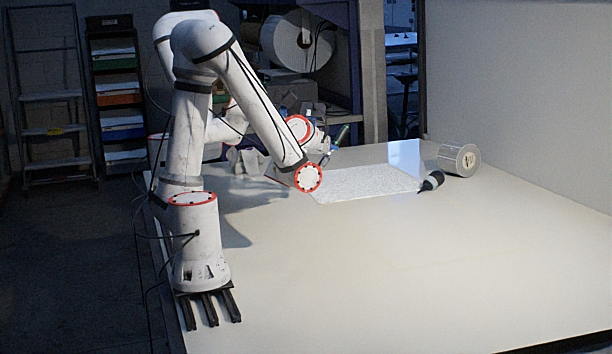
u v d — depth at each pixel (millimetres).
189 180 1793
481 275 1760
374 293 1693
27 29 6177
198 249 1687
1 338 3347
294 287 1753
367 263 1878
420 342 1450
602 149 2129
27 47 6209
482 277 1748
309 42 3629
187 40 1686
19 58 6210
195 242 1682
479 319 1533
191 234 1671
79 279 4004
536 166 2479
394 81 11360
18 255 4445
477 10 2739
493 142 2744
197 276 1692
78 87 6403
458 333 1478
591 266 1775
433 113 3230
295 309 1632
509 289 1672
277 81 3498
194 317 1576
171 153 1793
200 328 1566
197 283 1691
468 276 1758
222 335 1528
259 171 2903
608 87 2070
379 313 1588
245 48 4588
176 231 1689
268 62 5291
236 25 6682
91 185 6032
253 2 4116
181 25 1775
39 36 6217
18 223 5098
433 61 3165
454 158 2600
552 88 2334
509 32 2541
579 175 2252
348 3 3341
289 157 1773
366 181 2647
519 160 2580
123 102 6066
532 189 2443
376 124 3481
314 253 1970
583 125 2202
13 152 6368
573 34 2195
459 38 2906
